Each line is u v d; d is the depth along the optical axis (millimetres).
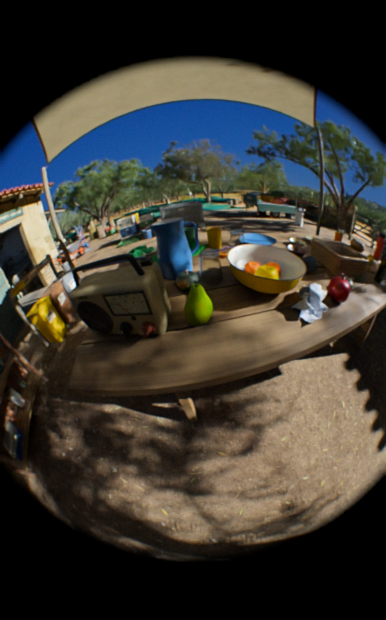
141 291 264
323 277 472
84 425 728
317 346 290
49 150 482
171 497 399
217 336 344
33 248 2286
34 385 784
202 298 331
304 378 866
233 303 419
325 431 528
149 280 275
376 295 348
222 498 380
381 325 920
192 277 457
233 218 4990
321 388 766
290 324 337
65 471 368
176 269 508
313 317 325
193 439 705
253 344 315
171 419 814
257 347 308
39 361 1164
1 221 922
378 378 570
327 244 540
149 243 3544
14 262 2684
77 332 1489
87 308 306
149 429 761
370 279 435
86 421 757
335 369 829
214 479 491
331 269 450
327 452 408
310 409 688
